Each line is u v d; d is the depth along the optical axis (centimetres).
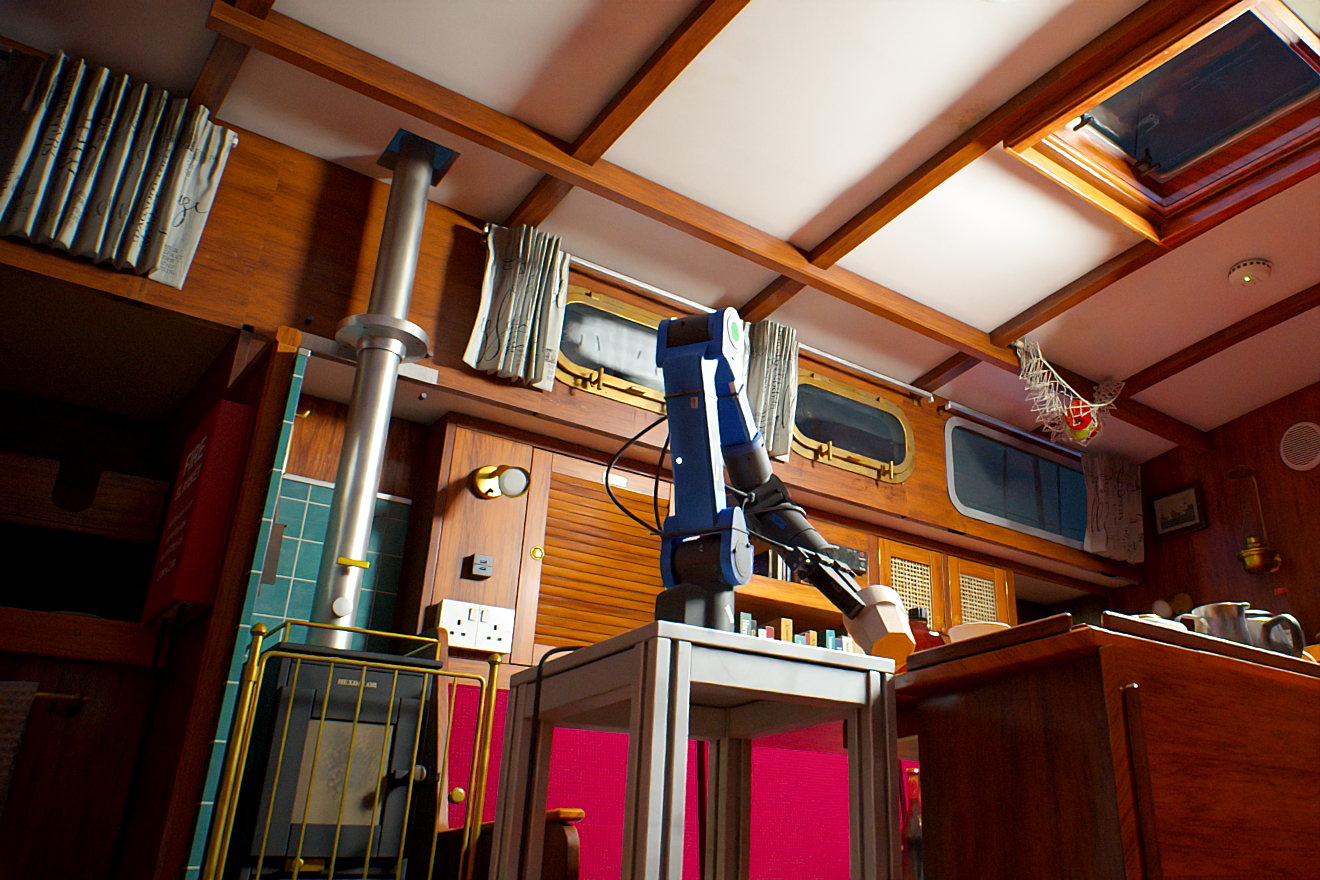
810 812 245.4
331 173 214.4
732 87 208.8
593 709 127.1
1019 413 335.6
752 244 243.4
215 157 197.8
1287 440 337.3
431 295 220.4
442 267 224.2
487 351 221.3
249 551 153.8
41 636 155.8
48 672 157.0
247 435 163.2
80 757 156.3
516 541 228.6
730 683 109.3
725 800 135.0
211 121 198.7
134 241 181.6
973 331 289.6
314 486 213.0
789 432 264.9
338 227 211.7
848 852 247.9
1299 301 288.1
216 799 162.9
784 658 115.5
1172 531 357.9
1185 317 296.5
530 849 116.8
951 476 311.9
